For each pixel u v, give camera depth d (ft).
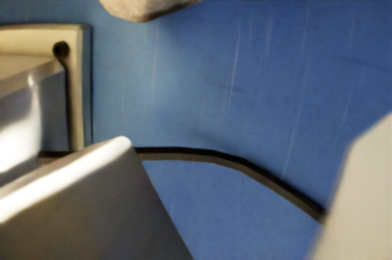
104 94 0.520
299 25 0.404
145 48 0.472
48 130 0.448
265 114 0.465
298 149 0.472
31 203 0.179
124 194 0.255
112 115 0.532
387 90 0.401
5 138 0.354
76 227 0.203
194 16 0.436
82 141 0.527
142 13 0.306
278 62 0.431
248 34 0.427
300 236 0.530
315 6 0.388
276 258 0.561
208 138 0.503
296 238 0.533
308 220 0.513
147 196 0.287
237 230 0.557
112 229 0.229
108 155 0.248
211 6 0.425
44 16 0.493
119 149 0.264
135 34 0.468
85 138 0.532
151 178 0.560
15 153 0.379
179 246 0.317
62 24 0.470
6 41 0.488
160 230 0.292
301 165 0.480
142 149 0.458
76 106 0.497
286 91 0.444
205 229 0.574
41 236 0.182
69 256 0.196
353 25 0.382
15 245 0.166
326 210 0.498
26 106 0.386
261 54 0.433
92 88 0.522
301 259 0.549
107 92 0.517
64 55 0.456
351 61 0.402
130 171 0.271
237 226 0.553
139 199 0.274
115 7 0.335
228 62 0.450
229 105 0.474
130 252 0.241
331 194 0.485
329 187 0.481
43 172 0.215
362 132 0.435
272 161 0.490
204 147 0.510
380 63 0.390
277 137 0.473
